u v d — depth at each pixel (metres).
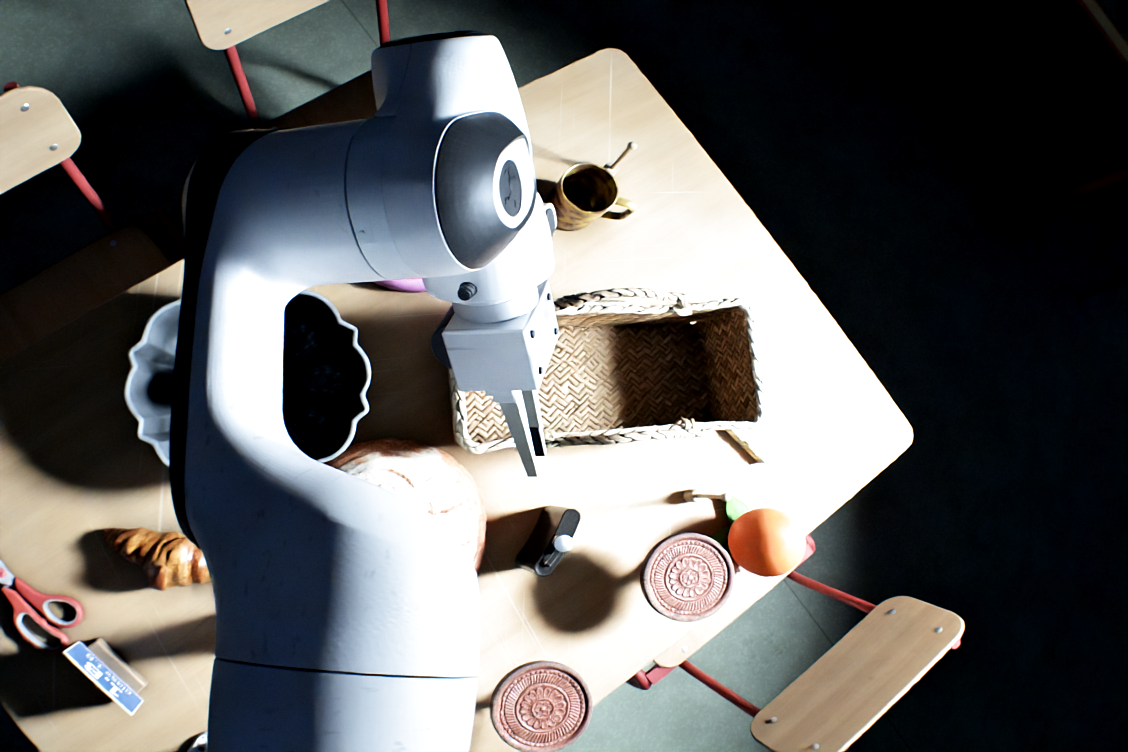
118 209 1.536
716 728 1.709
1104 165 2.361
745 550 1.019
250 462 0.342
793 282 1.194
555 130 1.126
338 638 0.289
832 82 2.086
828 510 1.150
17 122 0.880
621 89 1.167
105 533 0.869
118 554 0.884
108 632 0.865
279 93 1.666
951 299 2.078
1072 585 2.056
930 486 1.965
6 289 1.451
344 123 0.410
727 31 2.017
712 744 1.701
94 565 0.874
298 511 0.317
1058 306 2.193
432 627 0.307
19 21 1.527
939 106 2.185
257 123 1.262
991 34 2.309
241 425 0.363
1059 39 2.408
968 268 2.113
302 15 1.707
